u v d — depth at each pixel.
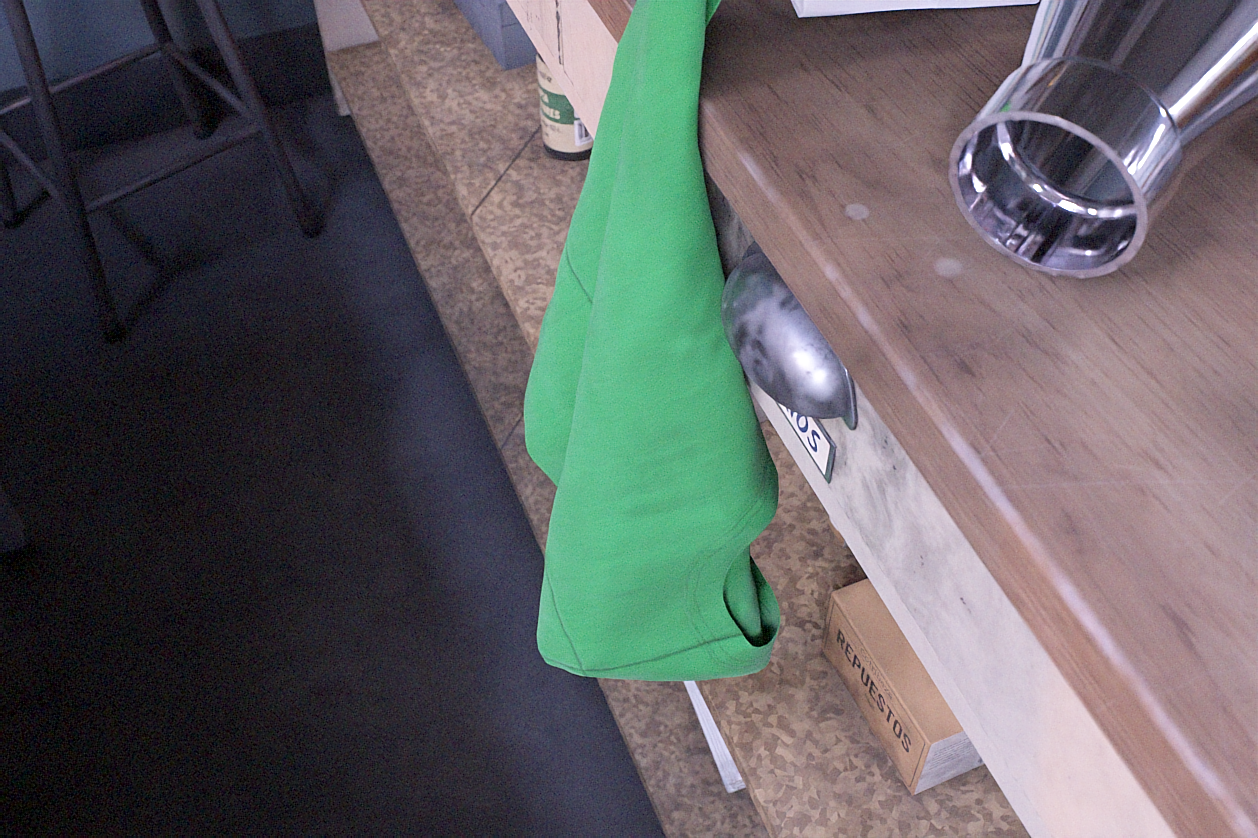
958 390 0.412
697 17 0.494
